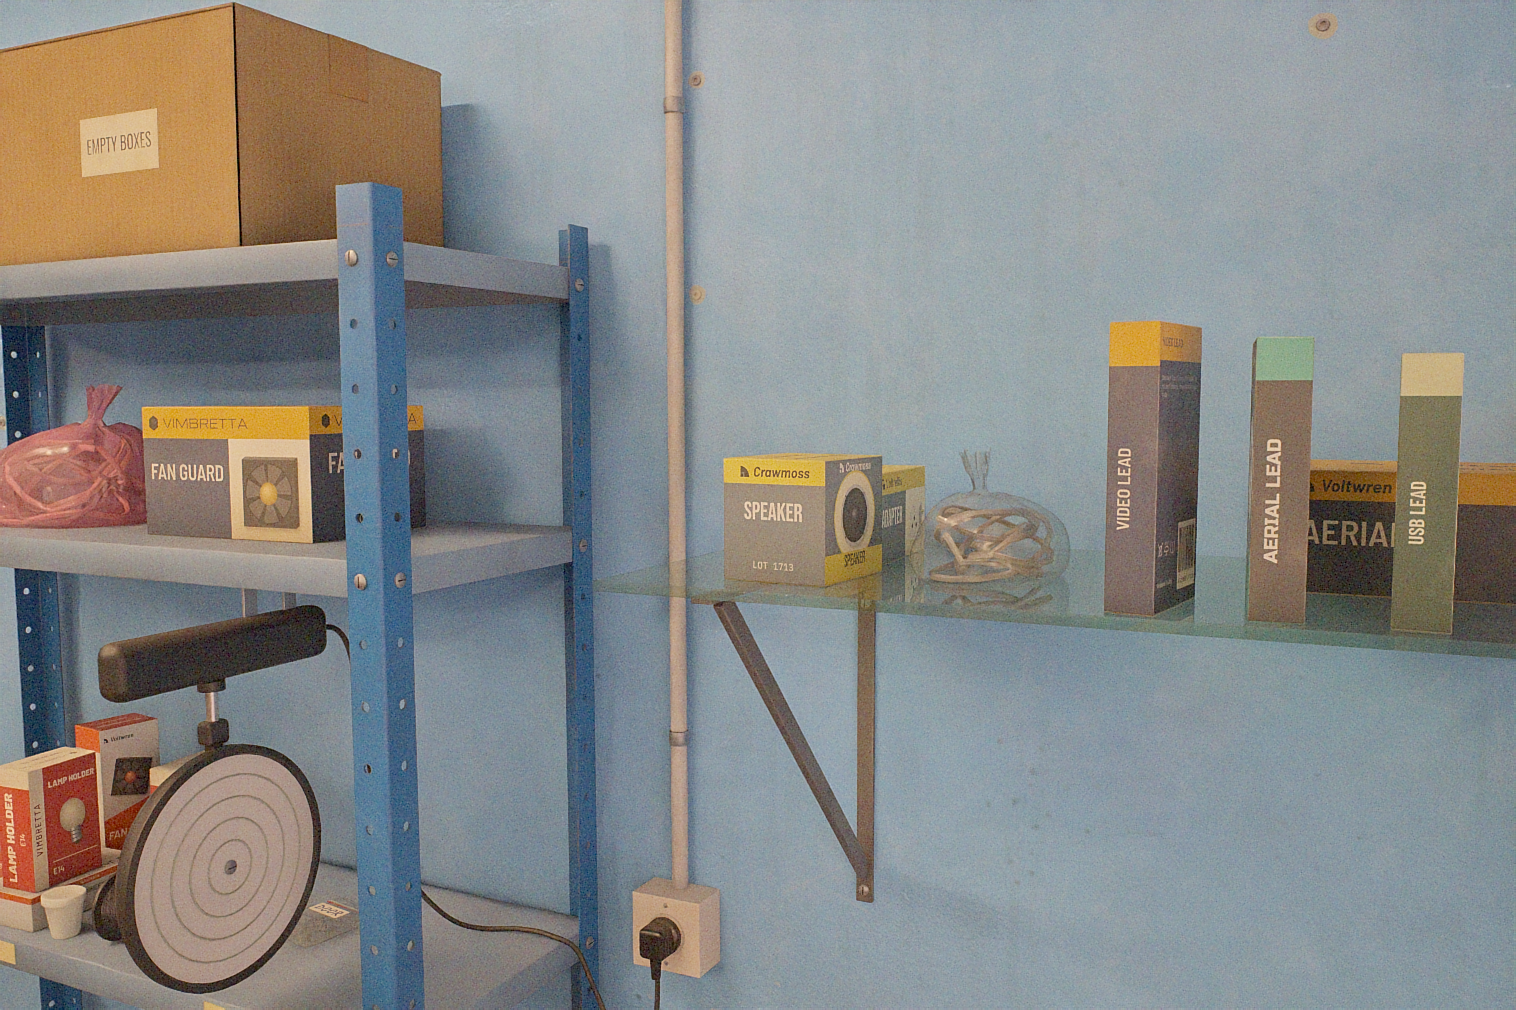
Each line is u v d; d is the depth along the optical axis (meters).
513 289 1.128
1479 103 0.917
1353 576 0.811
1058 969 1.107
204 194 1.064
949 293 1.101
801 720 1.196
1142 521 0.736
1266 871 1.026
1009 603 1.100
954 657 1.126
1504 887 0.951
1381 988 0.995
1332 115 0.960
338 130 1.143
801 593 1.185
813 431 1.167
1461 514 0.782
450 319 1.335
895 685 1.152
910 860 1.159
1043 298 1.066
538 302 1.257
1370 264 0.957
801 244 1.157
